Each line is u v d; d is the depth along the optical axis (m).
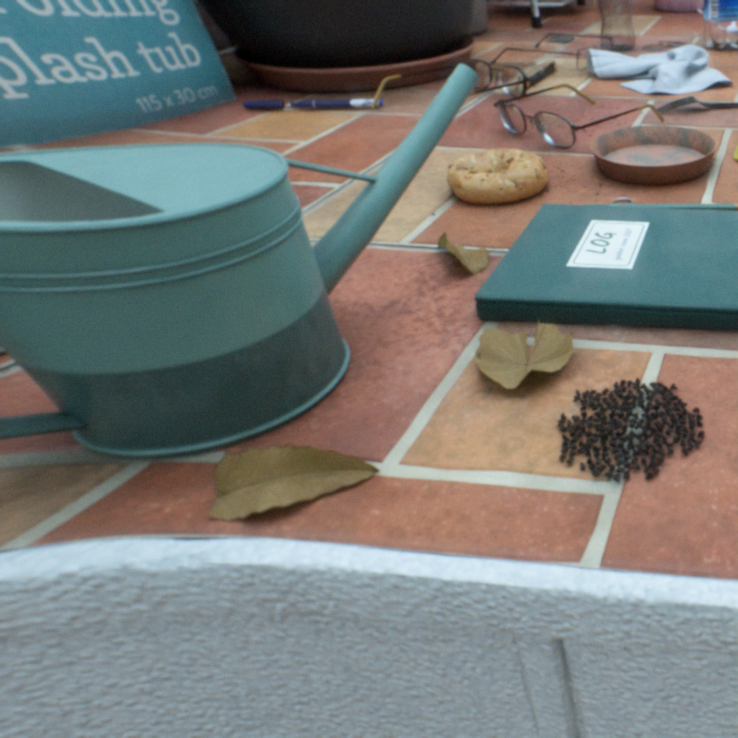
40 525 0.308
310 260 0.359
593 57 0.993
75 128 0.717
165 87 0.789
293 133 0.763
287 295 0.339
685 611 0.272
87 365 0.307
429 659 0.329
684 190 0.633
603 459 0.332
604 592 0.273
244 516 0.298
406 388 0.379
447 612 0.288
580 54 1.022
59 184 0.348
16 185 0.339
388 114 0.834
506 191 0.589
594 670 0.320
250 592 0.293
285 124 0.791
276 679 0.348
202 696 0.356
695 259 0.478
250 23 0.854
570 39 1.236
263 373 0.337
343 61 0.894
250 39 0.875
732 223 0.530
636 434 0.344
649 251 0.487
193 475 0.324
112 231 0.282
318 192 0.618
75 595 0.296
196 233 0.297
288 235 0.336
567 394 0.376
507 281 0.448
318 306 0.363
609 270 0.462
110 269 0.288
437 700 0.347
